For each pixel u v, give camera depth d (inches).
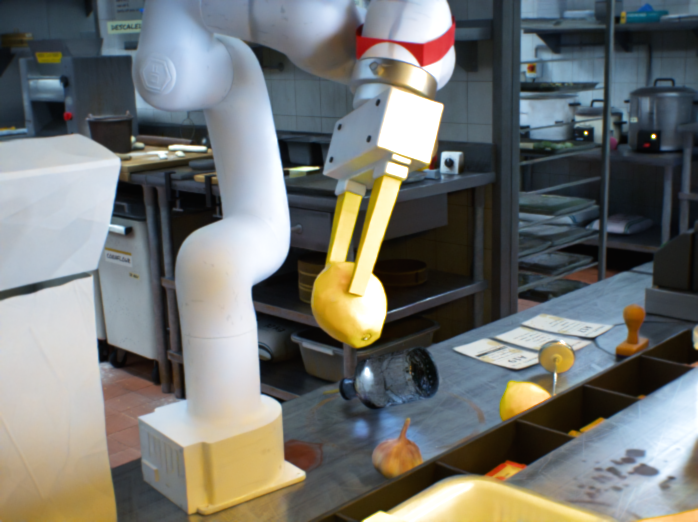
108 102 174.60
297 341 130.59
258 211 41.39
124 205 149.99
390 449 39.78
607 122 154.34
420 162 30.76
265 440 39.14
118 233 151.29
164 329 147.64
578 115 220.66
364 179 33.77
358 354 123.87
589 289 69.55
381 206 30.83
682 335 50.18
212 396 38.71
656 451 28.56
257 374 39.77
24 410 32.23
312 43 34.14
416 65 32.25
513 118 131.80
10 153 29.37
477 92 132.05
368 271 30.95
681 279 61.66
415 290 131.20
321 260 124.94
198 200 161.47
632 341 54.86
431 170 126.38
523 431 39.37
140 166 143.41
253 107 40.76
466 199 137.05
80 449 34.20
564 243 154.22
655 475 27.02
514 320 62.51
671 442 29.15
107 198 31.76
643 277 72.47
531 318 62.80
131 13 186.03
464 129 134.87
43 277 32.03
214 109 40.48
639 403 32.38
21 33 246.44
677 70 220.51
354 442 44.26
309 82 155.11
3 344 31.48
